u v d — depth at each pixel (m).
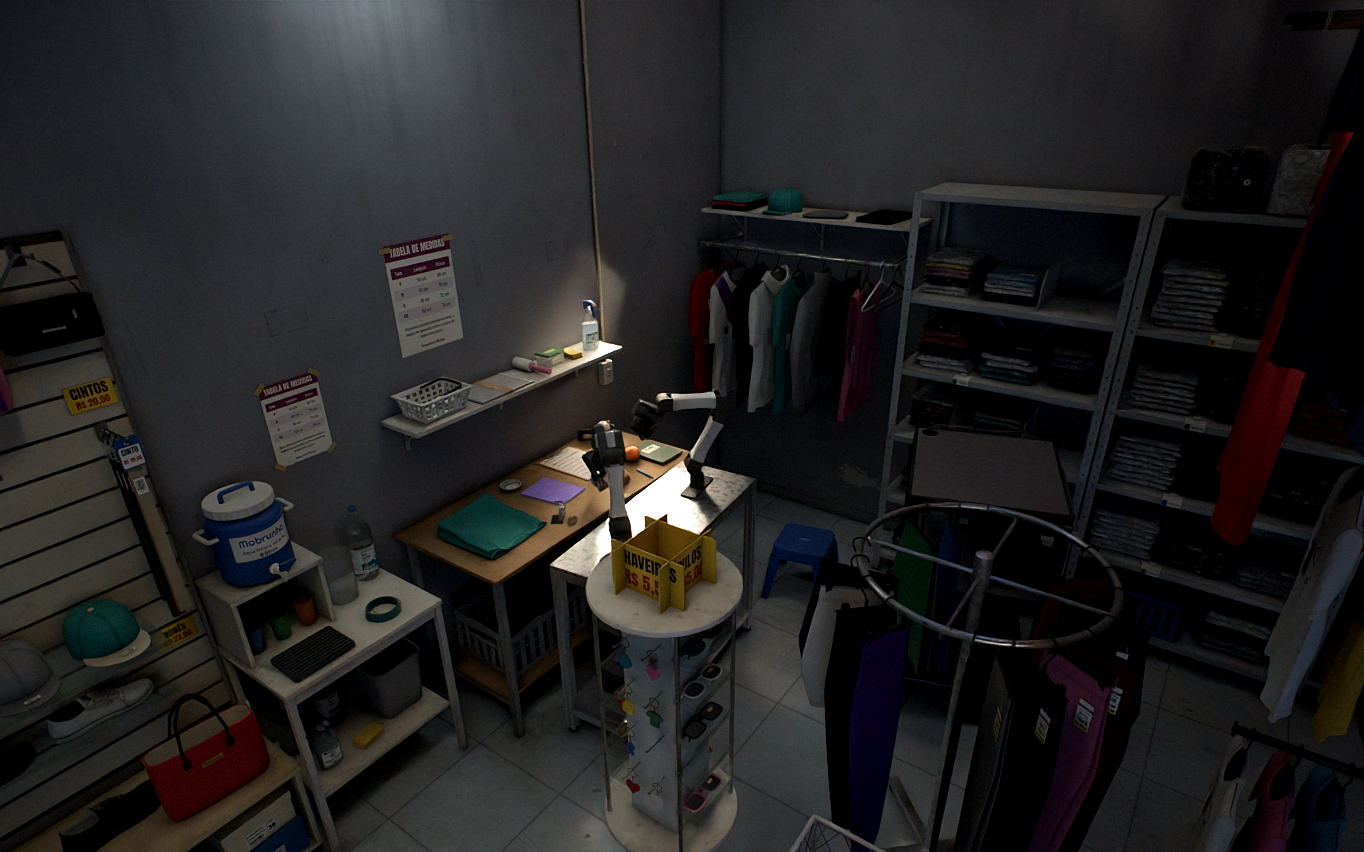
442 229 3.028
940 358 3.755
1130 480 3.452
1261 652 3.424
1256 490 1.681
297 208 2.555
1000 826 2.223
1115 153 3.320
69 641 2.203
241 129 2.359
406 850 2.831
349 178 2.673
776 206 4.049
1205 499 3.301
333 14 2.492
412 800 3.024
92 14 2.006
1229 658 3.466
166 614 2.526
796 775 3.093
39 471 2.148
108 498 2.303
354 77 2.598
